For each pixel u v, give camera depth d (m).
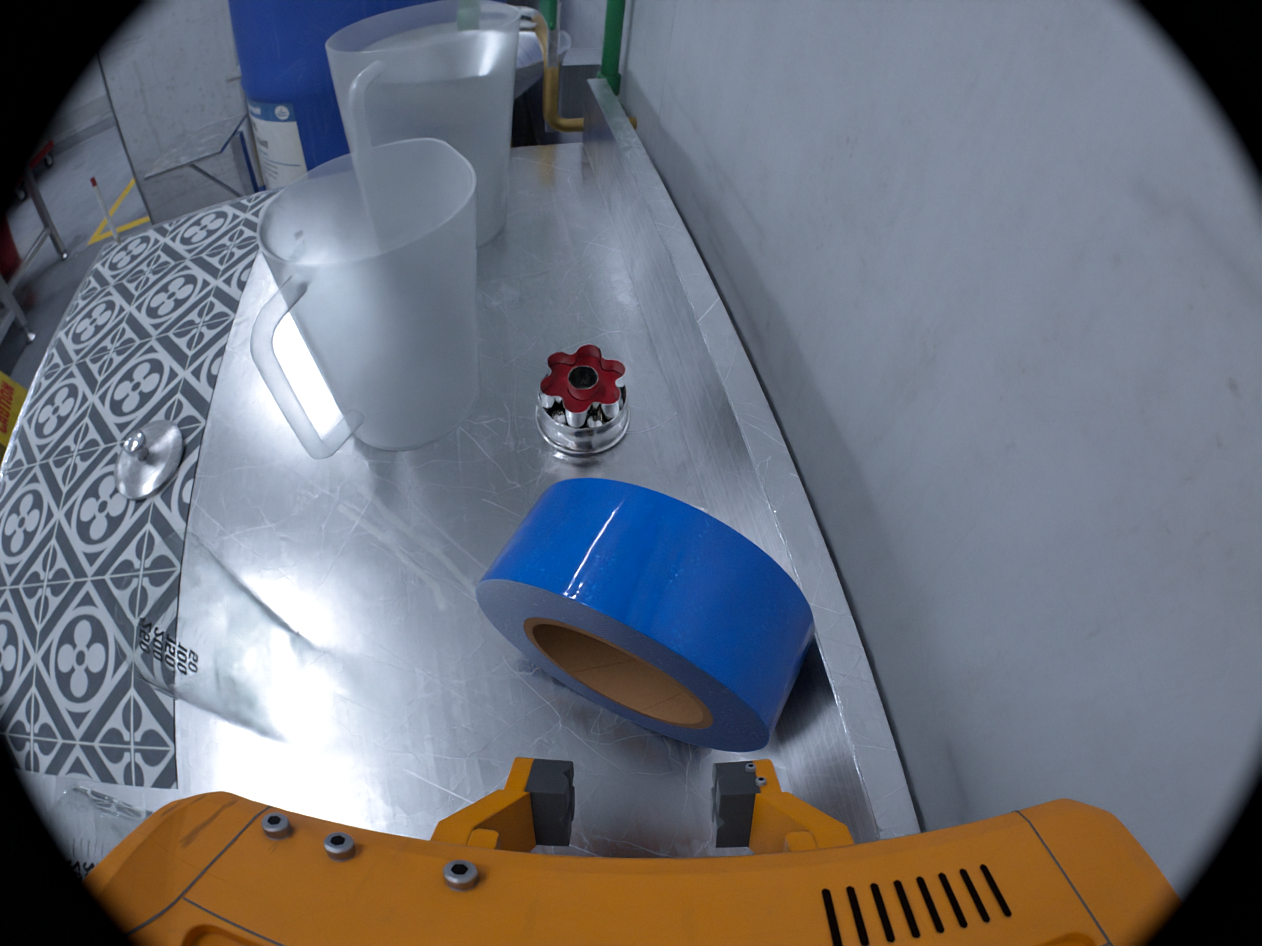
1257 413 0.095
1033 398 0.187
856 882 0.083
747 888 0.085
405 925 0.071
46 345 1.505
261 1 0.629
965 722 0.240
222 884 0.068
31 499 0.299
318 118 0.849
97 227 1.934
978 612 0.231
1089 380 0.159
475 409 0.385
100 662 0.254
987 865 0.080
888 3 0.198
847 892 0.080
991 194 0.184
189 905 0.060
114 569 0.288
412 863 0.087
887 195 0.247
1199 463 0.118
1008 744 0.209
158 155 1.655
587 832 0.258
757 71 0.335
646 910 0.080
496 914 0.077
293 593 0.304
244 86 0.815
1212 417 0.112
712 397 0.326
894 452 0.284
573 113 0.743
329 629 0.297
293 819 0.092
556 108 0.590
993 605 0.221
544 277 0.461
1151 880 0.060
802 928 0.074
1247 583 0.101
